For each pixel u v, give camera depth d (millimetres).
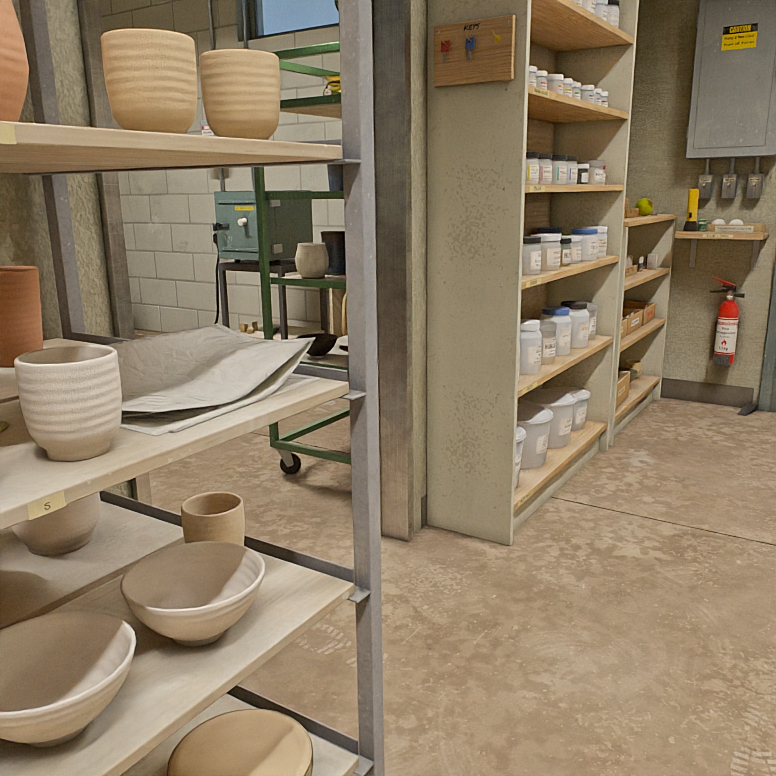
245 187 4781
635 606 1823
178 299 5365
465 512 2198
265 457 2888
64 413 563
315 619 827
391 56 1847
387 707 1479
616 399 3017
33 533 940
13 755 621
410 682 1553
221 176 4835
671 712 1453
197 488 2593
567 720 1435
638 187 3474
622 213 2654
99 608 841
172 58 604
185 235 5177
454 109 1927
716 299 3401
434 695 1512
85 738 640
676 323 3521
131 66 596
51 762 613
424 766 1326
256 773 896
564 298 2843
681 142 3330
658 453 2871
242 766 907
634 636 1701
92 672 689
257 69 688
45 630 699
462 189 1967
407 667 1602
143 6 4902
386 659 1630
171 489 2587
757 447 2921
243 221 3928
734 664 1597
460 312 2054
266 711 982
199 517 884
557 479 2524
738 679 1548
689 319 3485
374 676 932
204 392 749
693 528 2236
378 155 1932
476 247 1983
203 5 4626
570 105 2126
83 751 625
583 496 2479
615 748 1362
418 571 2006
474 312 2031
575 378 2893
